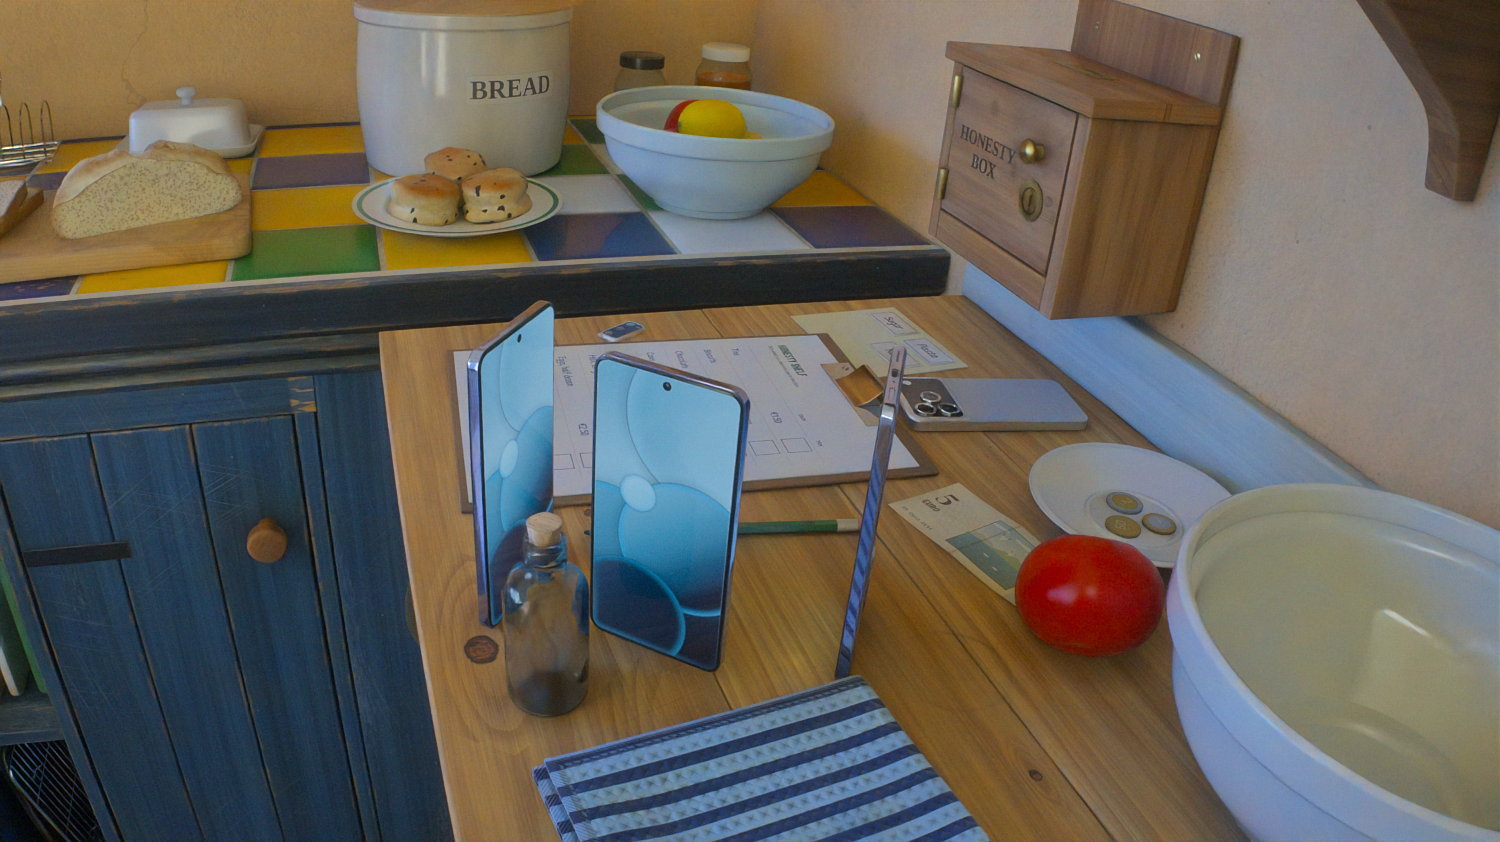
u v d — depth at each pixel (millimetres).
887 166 1183
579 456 695
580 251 984
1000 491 711
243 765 1089
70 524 894
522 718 490
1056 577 530
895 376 493
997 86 764
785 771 465
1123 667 558
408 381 774
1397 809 322
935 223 868
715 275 992
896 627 576
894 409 459
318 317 876
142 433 883
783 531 642
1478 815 442
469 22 1044
